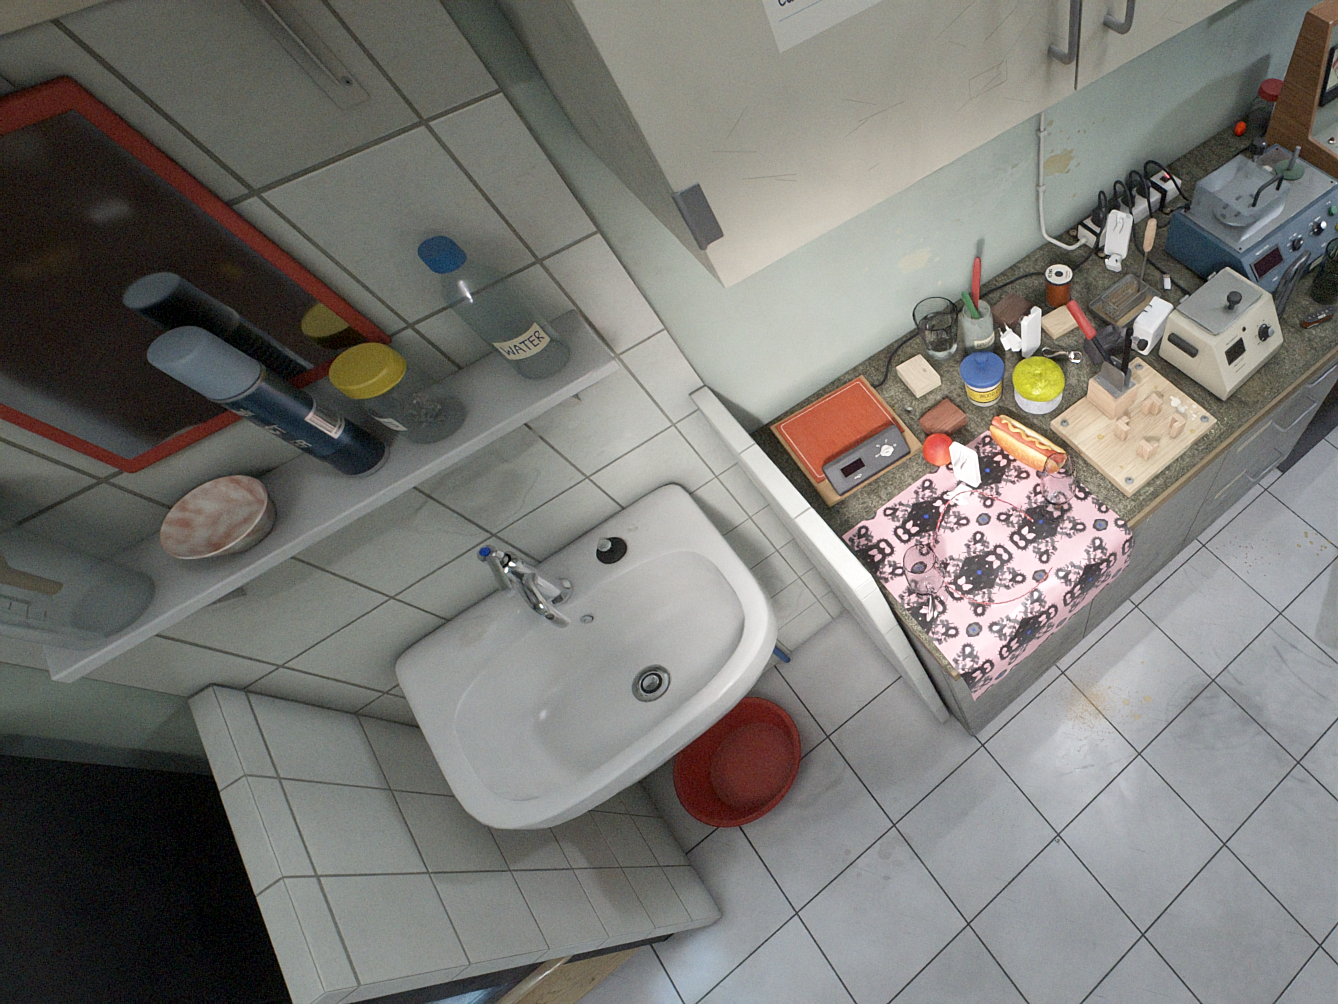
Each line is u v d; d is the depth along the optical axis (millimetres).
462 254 631
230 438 656
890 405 1166
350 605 860
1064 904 1543
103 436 585
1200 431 1117
